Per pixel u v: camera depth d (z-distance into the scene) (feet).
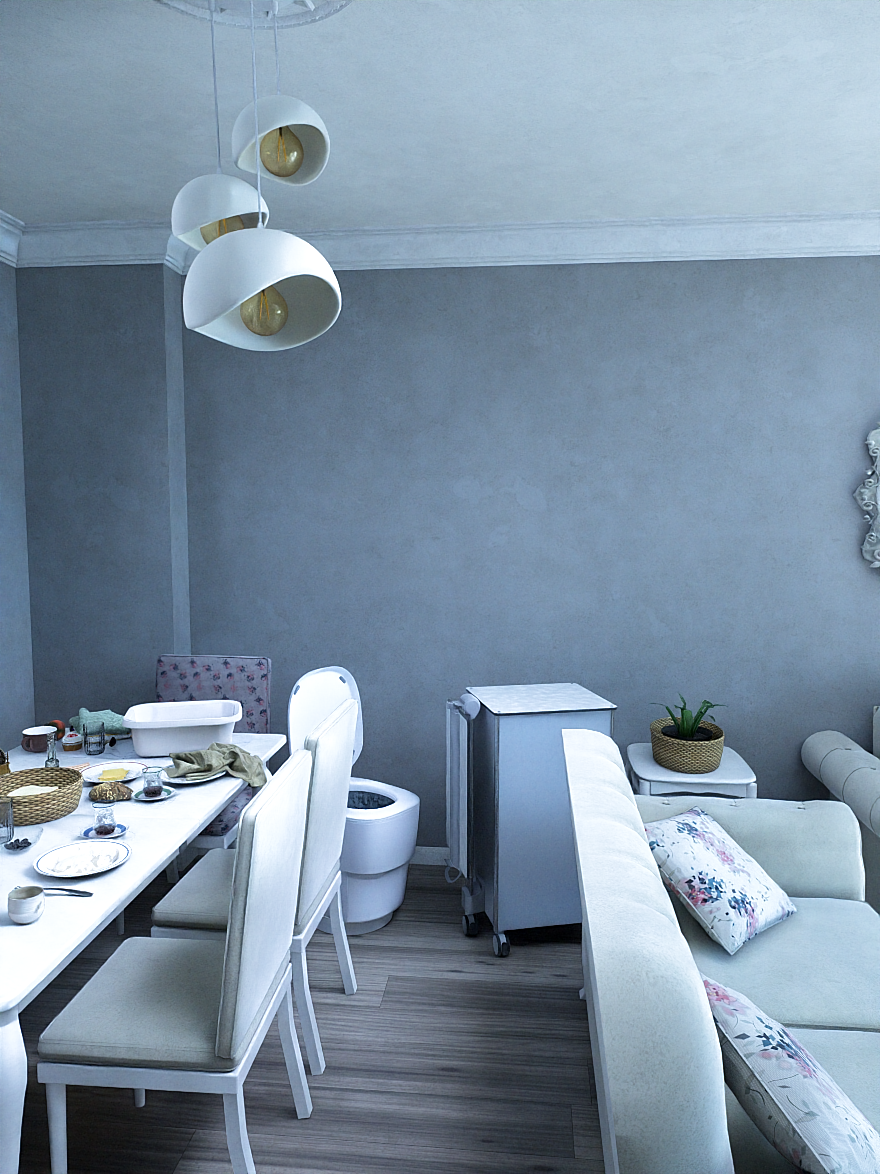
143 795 8.075
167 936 7.997
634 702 12.122
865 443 11.490
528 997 9.211
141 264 11.679
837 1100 4.389
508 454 11.988
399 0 6.334
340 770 8.527
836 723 11.862
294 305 6.118
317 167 6.387
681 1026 4.016
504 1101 7.609
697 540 11.830
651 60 7.191
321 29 6.721
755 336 11.510
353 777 11.466
